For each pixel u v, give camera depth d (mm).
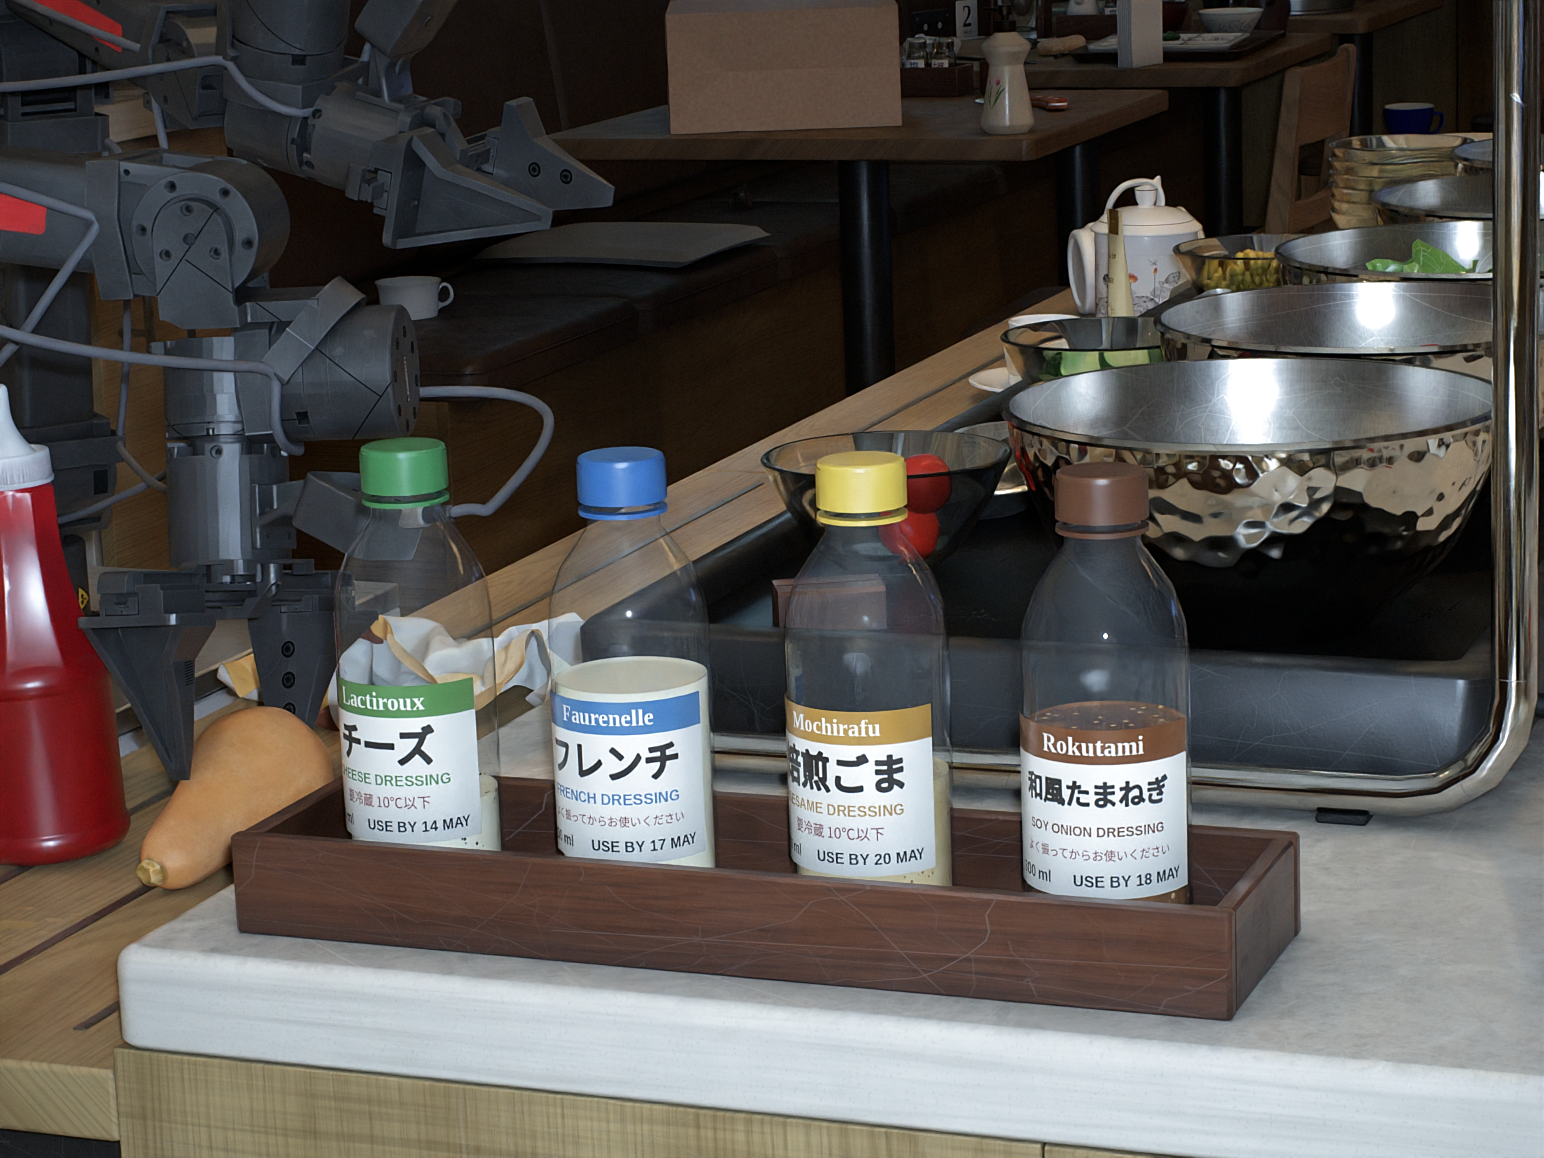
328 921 1435
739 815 1469
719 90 5272
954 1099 1317
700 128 5276
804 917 1359
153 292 1704
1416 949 1378
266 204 1714
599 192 1977
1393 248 2256
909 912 1343
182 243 1687
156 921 1637
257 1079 1424
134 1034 1441
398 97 1967
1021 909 1327
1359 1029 1295
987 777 1591
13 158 1707
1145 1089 1289
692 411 6086
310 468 5354
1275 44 6409
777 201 6902
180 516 1717
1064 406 1760
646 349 5899
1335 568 1607
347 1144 1415
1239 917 1313
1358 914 1421
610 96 6555
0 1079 1470
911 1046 1319
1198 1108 1283
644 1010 1356
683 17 5242
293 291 1733
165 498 4222
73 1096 1458
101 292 1707
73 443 2300
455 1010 1385
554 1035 1371
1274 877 1359
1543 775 1599
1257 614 1629
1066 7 7345
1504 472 1480
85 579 2358
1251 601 1620
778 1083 1341
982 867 1436
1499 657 1498
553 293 5836
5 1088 1470
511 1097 1384
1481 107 8811
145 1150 1451
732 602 1784
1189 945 1306
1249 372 1792
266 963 1417
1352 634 1672
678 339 6018
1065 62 6214
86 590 2360
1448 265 2201
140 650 1702
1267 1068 1272
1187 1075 1282
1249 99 9012
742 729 1662
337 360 1699
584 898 1391
